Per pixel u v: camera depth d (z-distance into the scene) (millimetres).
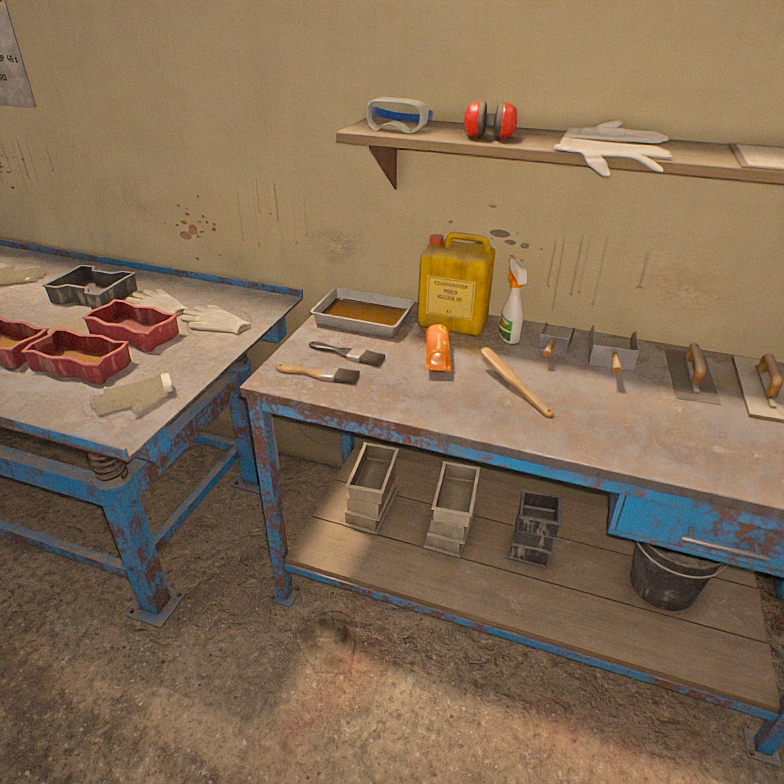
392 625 1933
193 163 1992
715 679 1584
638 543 1699
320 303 1818
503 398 1496
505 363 1631
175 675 1788
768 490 1236
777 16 1310
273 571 1940
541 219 1711
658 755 1618
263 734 1652
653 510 1339
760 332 1676
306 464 2563
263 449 1638
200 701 1725
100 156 2102
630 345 1711
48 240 2401
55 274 2200
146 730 1658
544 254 1762
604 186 1609
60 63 1959
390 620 1948
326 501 2105
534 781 1562
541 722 1686
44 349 1696
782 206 1497
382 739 1645
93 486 1667
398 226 1868
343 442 2312
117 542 1785
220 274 2203
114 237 2278
